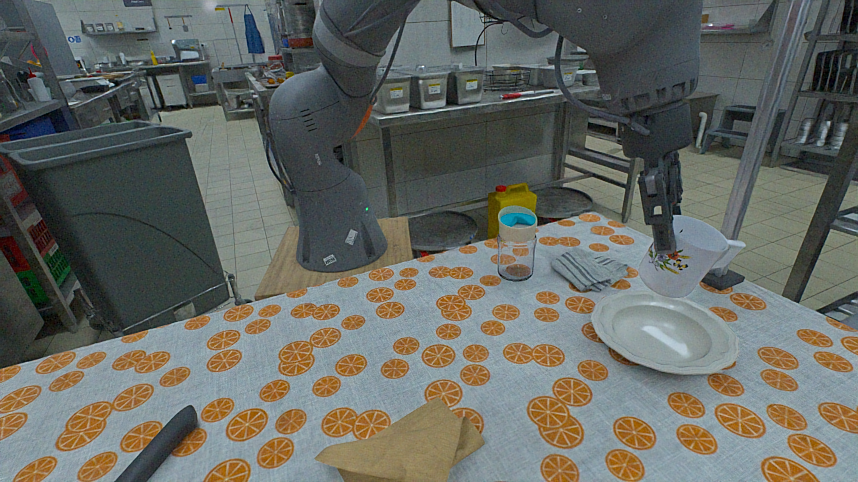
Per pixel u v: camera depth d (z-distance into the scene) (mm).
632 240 883
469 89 1917
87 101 2876
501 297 725
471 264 831
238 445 489
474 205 3017
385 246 1112
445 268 823
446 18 2408
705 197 2999
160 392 570
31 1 5510
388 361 599
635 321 634
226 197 3567
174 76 8187
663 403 509
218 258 1840
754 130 619
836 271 2079
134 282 1599
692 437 466
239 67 7519
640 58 442
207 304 1852
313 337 656
